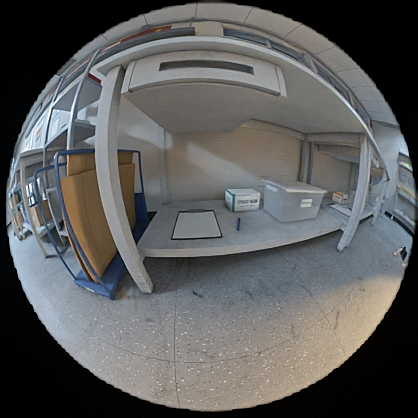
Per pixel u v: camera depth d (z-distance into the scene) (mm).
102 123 196
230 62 176
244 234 569
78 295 271
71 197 251
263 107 332
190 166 963
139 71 156
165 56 146
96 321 207
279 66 172
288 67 162
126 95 195
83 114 572
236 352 213
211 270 604
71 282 311
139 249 455
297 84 236
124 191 679
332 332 134
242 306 402
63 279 289
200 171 986
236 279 544
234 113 433
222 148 937
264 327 294
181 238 535
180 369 140
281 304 376
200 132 872
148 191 992
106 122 199
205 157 950
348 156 604
